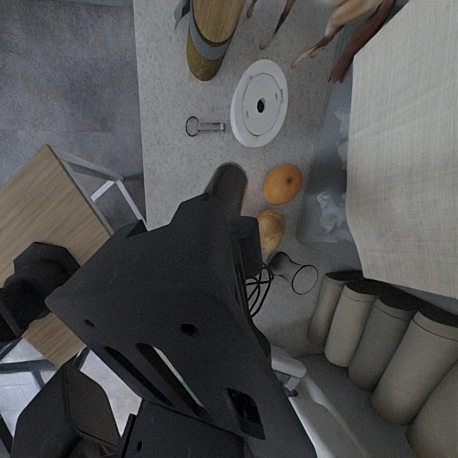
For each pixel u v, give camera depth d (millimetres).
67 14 735
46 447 59
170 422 54
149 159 292
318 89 284
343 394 400
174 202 319
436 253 154
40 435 63
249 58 262
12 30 734
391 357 290
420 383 248
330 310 391
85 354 1019
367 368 319
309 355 496
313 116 296
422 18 154
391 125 173
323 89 285
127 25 765
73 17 740
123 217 1030
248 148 302
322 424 266
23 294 343
